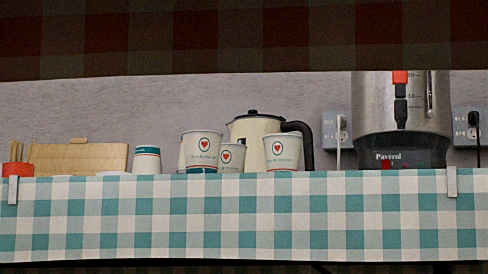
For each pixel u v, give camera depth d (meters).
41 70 0.754
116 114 2.857
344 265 2.623
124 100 2.863
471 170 1.868
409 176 1.880
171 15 0.749
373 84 2.256
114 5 0.757
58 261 2.676
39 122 2.884
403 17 0.726
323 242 1.875
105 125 2.855
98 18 0.756
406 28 0.724
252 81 2.823
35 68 0.756
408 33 0.723
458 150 2.703
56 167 2.545
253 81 2.823
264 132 2.378
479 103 2.722
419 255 1.844
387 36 0.725
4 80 0.757
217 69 0.737
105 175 1.966
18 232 1.960
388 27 0.726
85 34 0.755
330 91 2.786
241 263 2.608
